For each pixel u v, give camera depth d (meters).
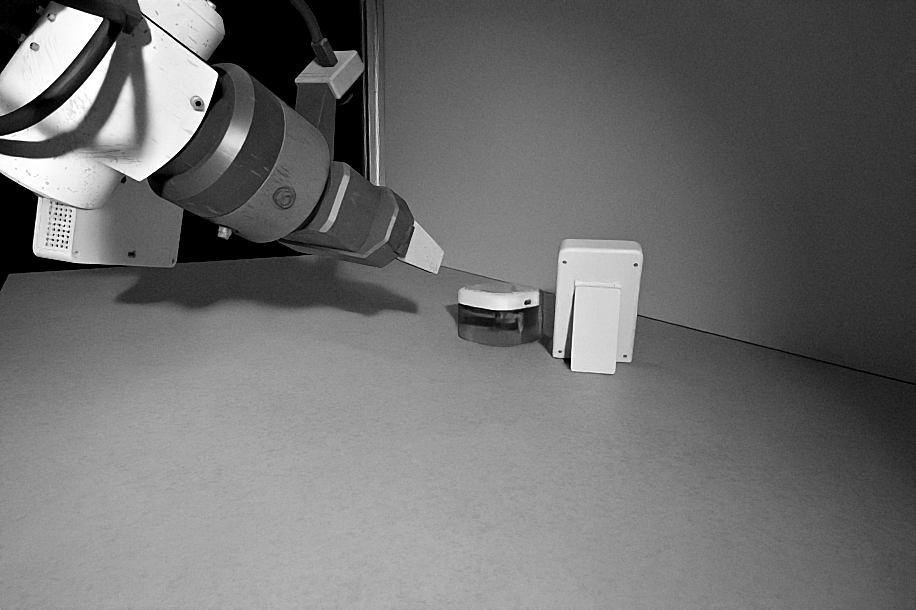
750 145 0.630
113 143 0.284
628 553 0.285
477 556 0.281
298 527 0.303
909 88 0.508
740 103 0.634
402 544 0.290
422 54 1.159
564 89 0.849
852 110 0.546
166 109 0.290
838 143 0.559
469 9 1.016
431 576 0.267
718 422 0.440
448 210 1.140
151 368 0.545
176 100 0.291
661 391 0.503
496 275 1.033
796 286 0.605
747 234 0.643
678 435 0.417
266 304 0.817
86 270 1.077
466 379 0.526
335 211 0.387
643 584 0.263
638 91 0.742
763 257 0.631
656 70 0.717
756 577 0.269
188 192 0.324
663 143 0.720
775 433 0.422
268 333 0.669
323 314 0.763
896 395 0.500
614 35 0.764
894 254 0.530
